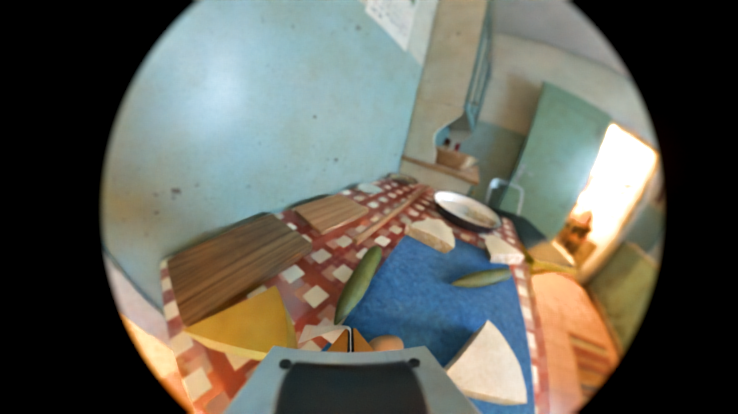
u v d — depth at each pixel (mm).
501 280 295
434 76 706
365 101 520
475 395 114
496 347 158
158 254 166
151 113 102
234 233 273
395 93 637
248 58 191
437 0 490
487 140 1619
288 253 274
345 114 478
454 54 607
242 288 186
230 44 150
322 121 421
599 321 785
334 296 294
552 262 644
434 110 779
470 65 594
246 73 205
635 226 763
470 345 162
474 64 584
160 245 169
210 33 113
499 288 303
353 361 62
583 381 377
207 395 259
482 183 1811
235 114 230
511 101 1319
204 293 152
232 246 244
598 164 1986
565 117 976
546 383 467
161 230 169
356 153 614
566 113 956
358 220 543
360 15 305
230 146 250
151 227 150
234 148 259
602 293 942
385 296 256
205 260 196
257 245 267
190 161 191
